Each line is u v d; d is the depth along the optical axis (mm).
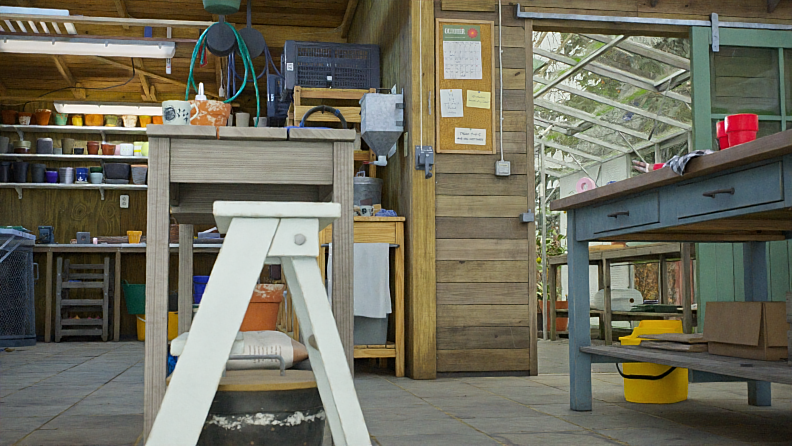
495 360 5034
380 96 5198
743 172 2378
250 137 2042
